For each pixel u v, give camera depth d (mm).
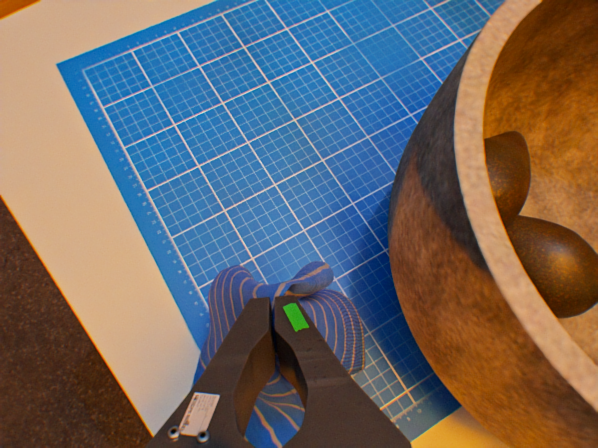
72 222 385
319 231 387
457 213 208
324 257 379
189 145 414
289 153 415
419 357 351
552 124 399
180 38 460
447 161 218
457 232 210
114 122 420
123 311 359
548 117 397
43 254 374
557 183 393
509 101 381
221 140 417
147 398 336
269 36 465
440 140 231
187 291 364
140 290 366
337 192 402
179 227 384
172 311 360
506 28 240
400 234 278
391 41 469
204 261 374
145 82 438
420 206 247
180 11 477
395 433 140
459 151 211
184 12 477
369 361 349
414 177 261
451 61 462
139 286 367
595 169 399
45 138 415
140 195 394
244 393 169
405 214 270
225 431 145
